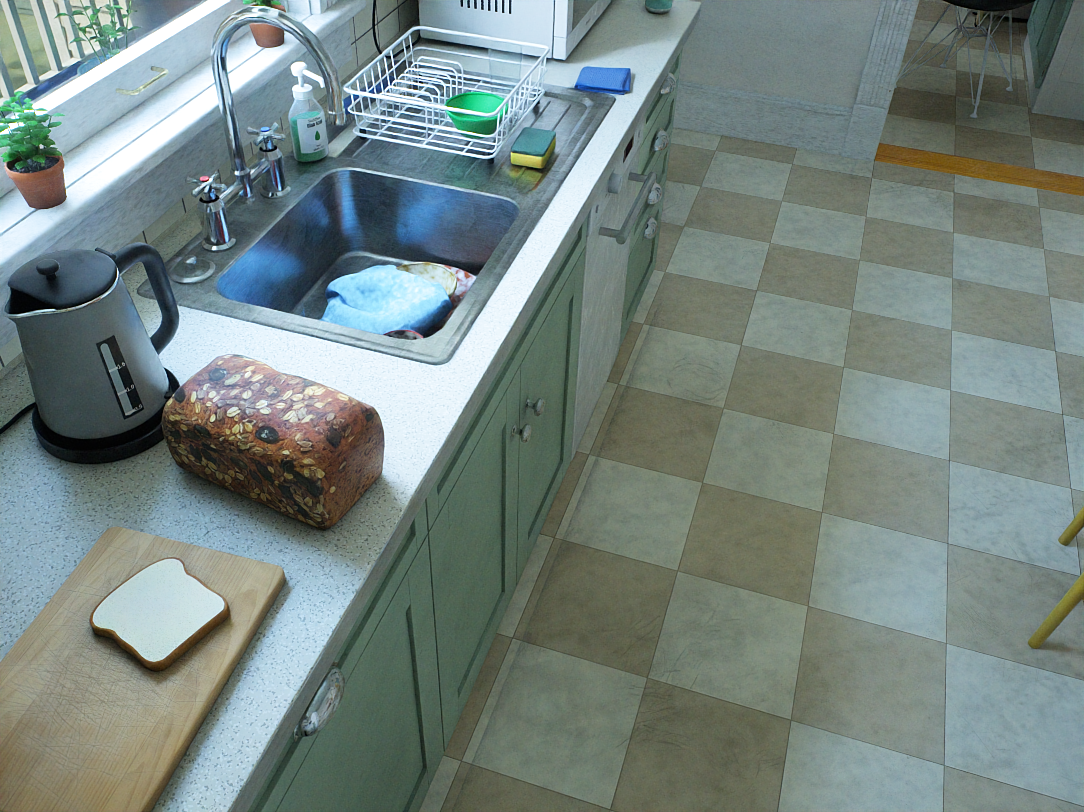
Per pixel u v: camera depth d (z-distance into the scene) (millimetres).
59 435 1192
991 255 3314
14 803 864
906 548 2331
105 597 1017
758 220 3440
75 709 934
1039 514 2426
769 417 2666
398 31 2243
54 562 1087
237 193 1570
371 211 1815
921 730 1973
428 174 1776
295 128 1738
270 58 1714
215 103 1578
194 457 1157
